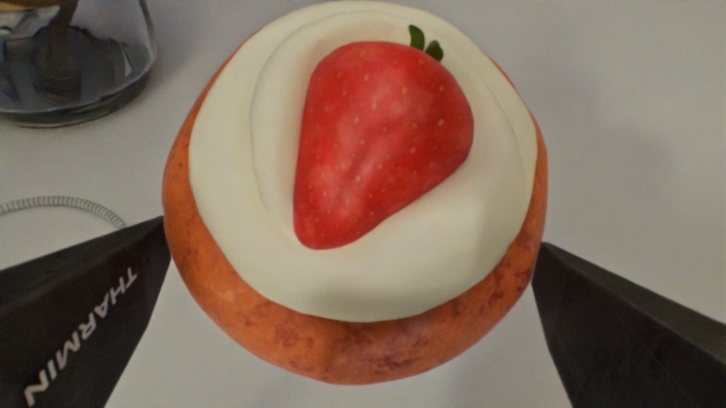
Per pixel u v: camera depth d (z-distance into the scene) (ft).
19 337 0.226
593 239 0.973
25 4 0.888
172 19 1.387
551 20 1.492
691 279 0.926
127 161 1.039
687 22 1.523
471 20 1.470
